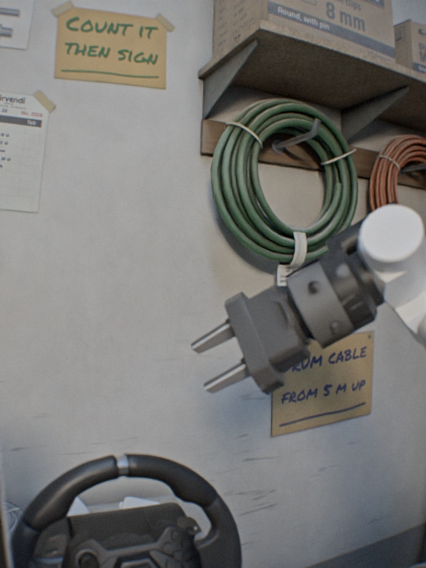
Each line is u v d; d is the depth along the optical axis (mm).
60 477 471
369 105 999
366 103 1008
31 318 828
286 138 1013
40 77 808
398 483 1249
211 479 996
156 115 905
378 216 474
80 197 854
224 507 530
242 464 1027
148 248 914
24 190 810
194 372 967
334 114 1085
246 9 799
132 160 891
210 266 970
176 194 932
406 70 843
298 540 1109
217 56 848
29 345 828
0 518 306
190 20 922
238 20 825
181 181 934
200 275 962
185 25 918
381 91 944
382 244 459
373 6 842
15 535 436
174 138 923
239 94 978
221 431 1000
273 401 1047
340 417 1133
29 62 797
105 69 856
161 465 509
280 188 1030
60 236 843
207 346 579
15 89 791
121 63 868
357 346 1142
